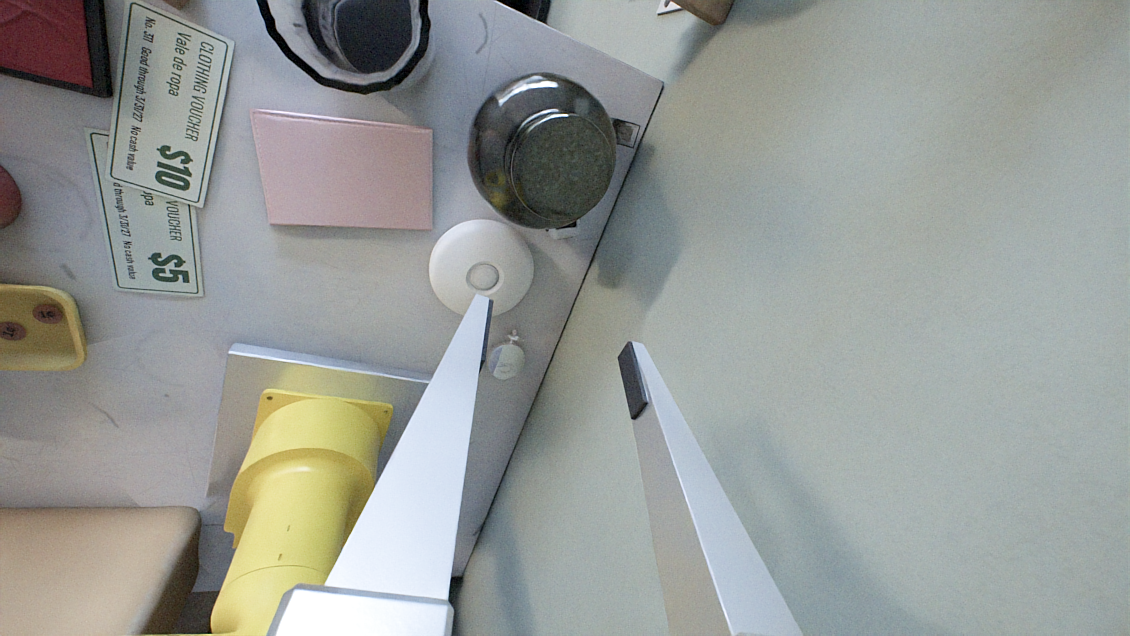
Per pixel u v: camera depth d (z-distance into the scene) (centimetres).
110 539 44.9
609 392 41.7
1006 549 15.6
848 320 22.4
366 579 7.3
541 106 30.5
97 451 44.4
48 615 38.4
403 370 49.7
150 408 44.0
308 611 6.4
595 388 44.2
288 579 32.3
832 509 21.2
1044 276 16.2
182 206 37.0
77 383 41.0
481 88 39.4
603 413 41.9
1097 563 13.7
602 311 46.1
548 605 43.9
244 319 42.7
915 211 20.6
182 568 48.7
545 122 27.9
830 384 22.6
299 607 6.4
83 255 36.7
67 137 33.0
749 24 34.1
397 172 39.8
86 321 38.9
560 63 40.3
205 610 179.6
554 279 50.3
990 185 18.2
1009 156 17.8
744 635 8.9
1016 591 15.2
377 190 40.0
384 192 40.3
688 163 37.6
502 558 57.0
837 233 23.9
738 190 31.5
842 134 24.9
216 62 33.4
